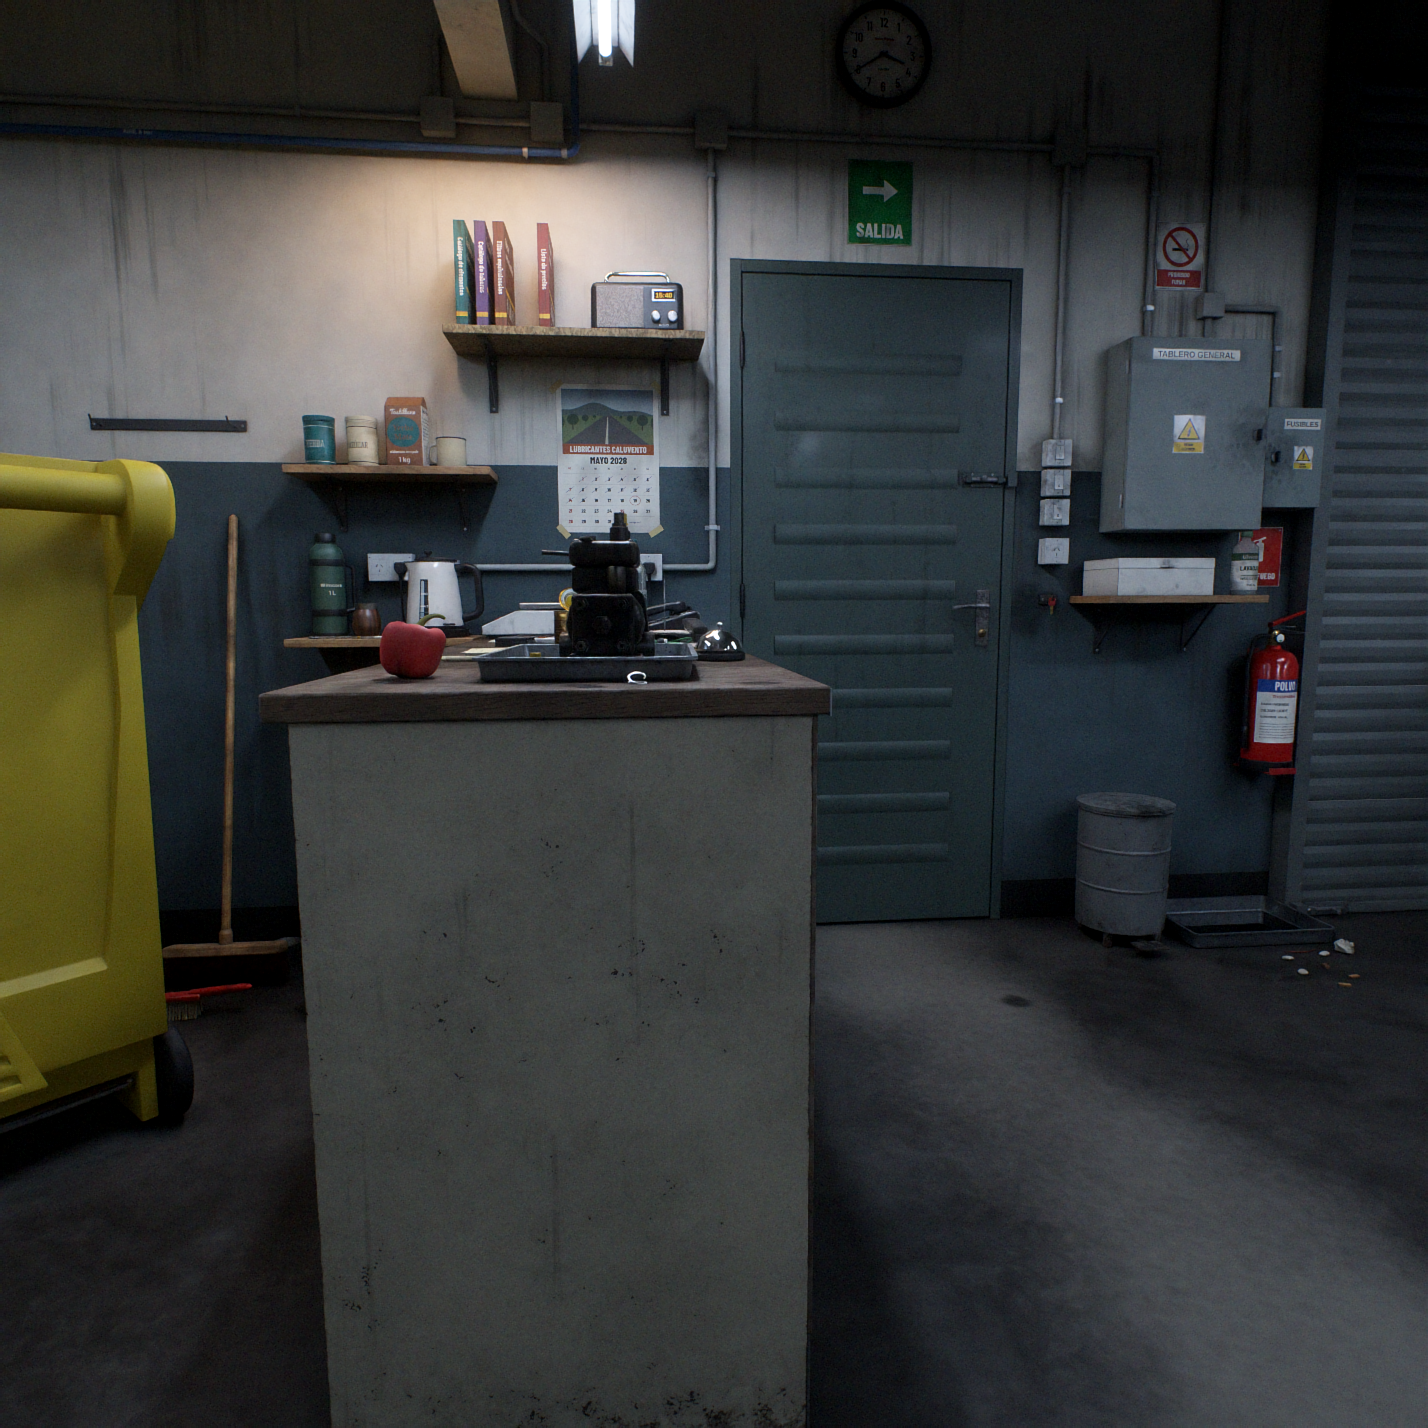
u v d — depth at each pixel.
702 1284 1.132
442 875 1.036
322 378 2.659
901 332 2.813
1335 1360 1.285
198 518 2.672
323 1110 1.056
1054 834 3.065
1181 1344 1.314
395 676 1.212
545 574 2.792
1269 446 2.845
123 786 1.732
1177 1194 1.646
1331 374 2.879
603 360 2.732
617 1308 1.124
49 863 1.668
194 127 2.546
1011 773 3.023
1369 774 3.088
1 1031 1.603
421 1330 1.101
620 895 1.060
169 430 2.635
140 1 2.495
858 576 2.892
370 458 2.587
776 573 2.865
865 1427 1.184
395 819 1.023
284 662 2.746
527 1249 1.102
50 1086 1.711
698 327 2.749
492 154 2.632
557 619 1.941
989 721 2.995
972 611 2.944
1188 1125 1.862
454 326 2.463
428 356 2.681
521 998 1.063
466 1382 1.116
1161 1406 1.213
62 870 1.685
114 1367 1.281
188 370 2.620
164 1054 1.845
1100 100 2.787
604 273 2.703
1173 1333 1.334
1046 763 3.031
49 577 1.628
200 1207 1.621
